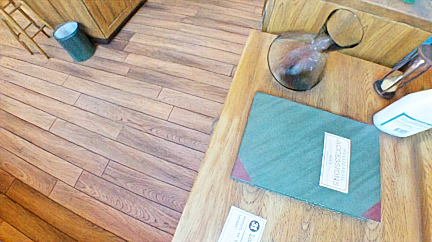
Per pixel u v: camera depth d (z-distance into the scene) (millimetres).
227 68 1492
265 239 326
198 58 1547
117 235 990
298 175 343
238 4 1885
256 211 349
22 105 1400
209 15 1806
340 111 438
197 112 1324
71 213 1040
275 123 391
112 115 1331
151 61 1549
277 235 328
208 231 335
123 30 1750
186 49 1598
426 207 320
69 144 1238
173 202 1069
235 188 369
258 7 1857
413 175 363
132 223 1019
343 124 386
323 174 342
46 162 1182
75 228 1003
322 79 481
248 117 433
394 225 323
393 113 361
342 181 334
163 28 1736
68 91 1443
